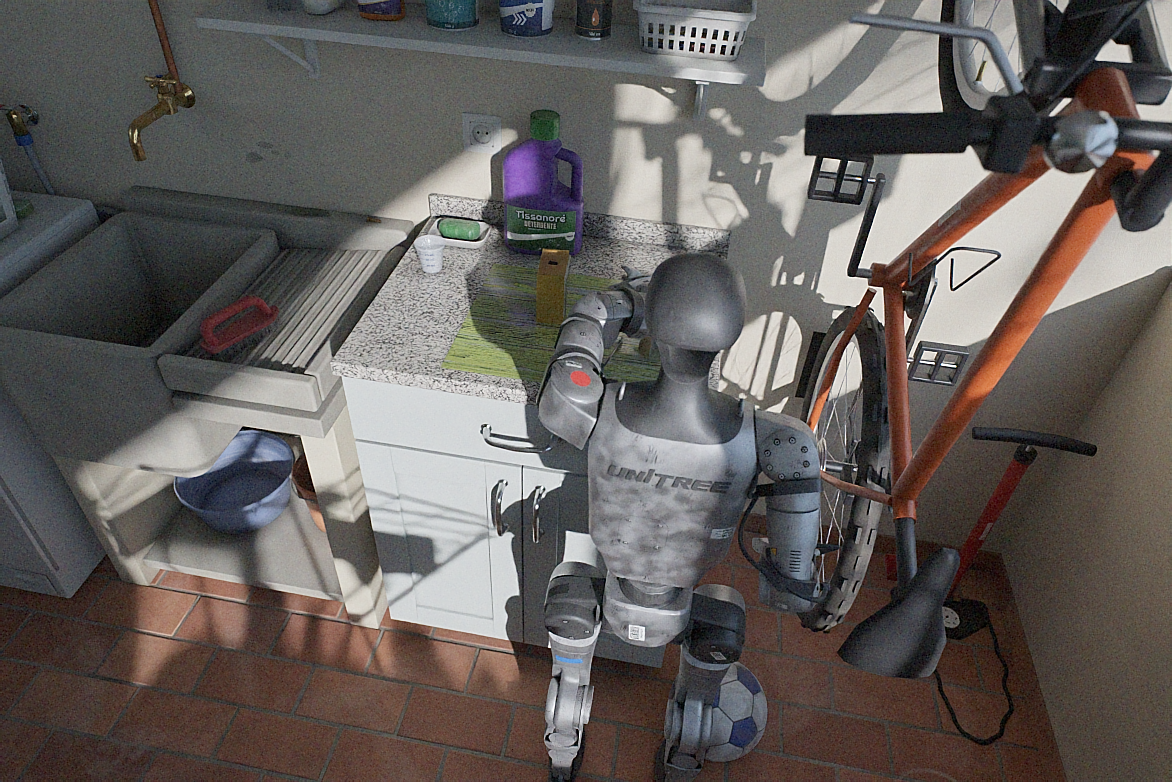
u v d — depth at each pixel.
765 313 1.786
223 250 1.820
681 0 1.362
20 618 1.934
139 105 1.724
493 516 1.562
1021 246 1.581
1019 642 1.955
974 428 1.706
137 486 1.919
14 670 1.830
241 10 1.397
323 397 1.449
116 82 1.698
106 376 1.467
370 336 1.403
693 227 1.665
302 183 1.779
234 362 1.474
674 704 1.426
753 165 1.570
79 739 1.716
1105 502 1.687
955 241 1.086
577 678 1.436
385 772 1.693
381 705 1.808
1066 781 1.671
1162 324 1.580
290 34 1.346
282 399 1.422
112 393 1.496
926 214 1.573
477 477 1.496
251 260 1.688
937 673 1.925
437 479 1.532
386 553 1.707
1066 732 1.704
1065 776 1.680
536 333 1.431
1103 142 0.552
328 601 2.013
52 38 1.658
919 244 1.159
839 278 1.697
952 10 1.202
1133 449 1.615
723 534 1.001
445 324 1.441
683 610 1.152
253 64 1.617
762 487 0.966
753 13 1.243
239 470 2.206
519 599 1.731
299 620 1.967
